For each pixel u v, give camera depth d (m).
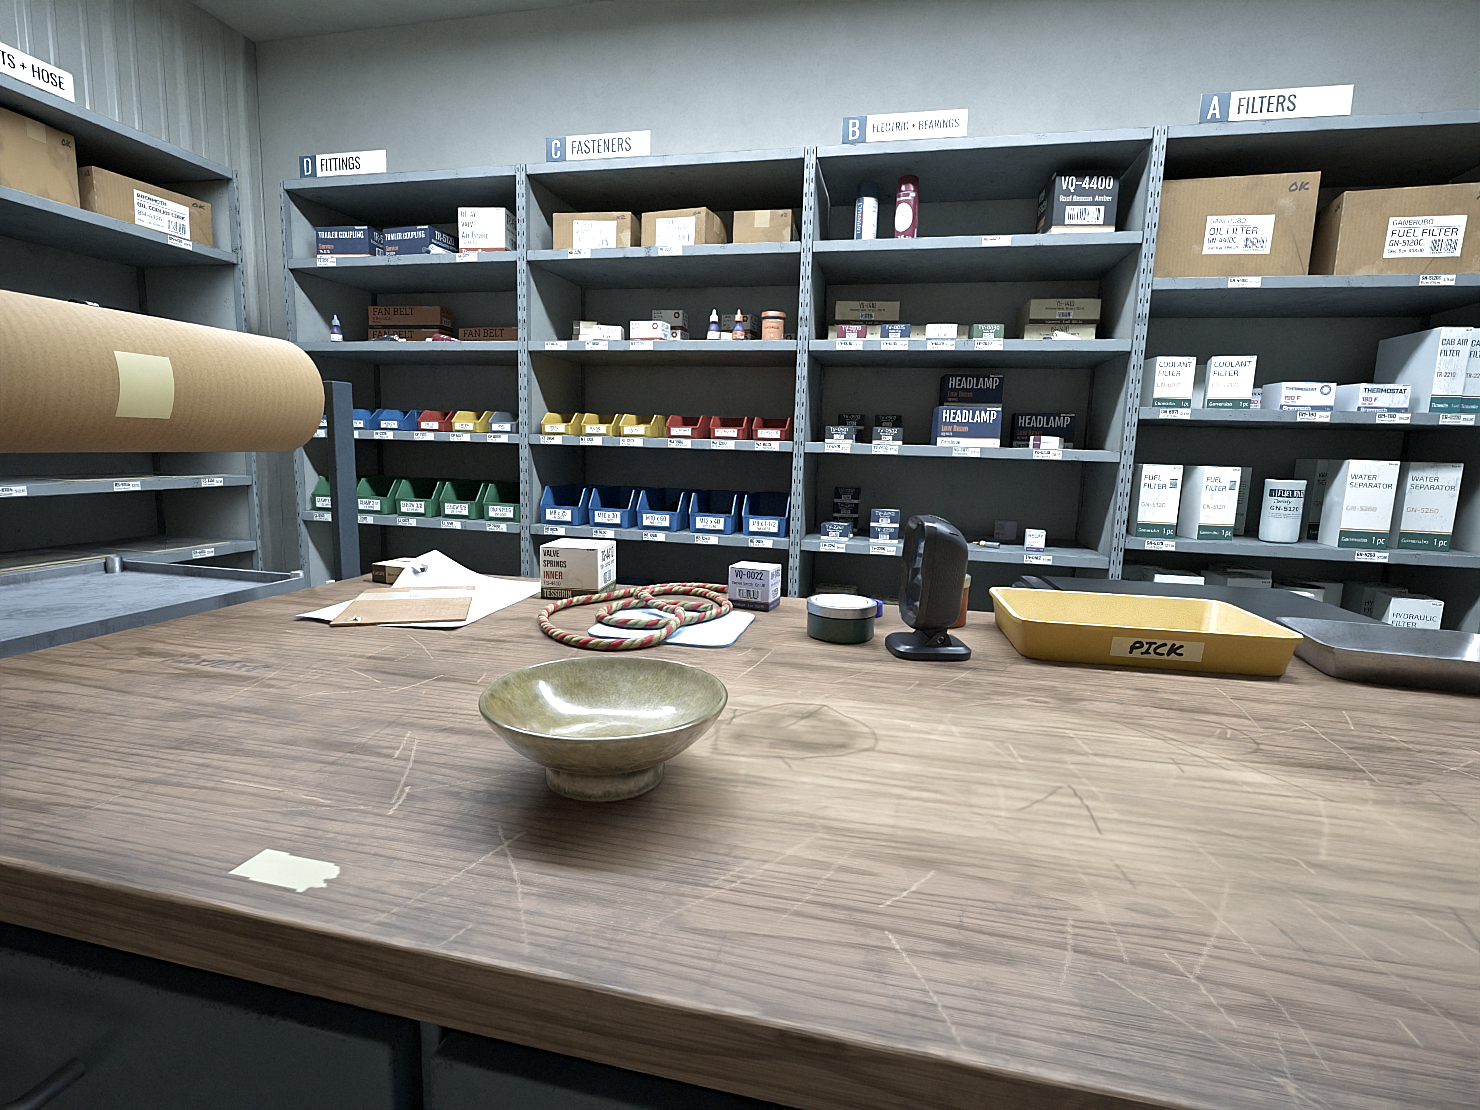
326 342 2.486
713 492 2.551
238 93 2.866
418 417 2.579
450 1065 0.327
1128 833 0.425
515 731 0.404
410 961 0.311
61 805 0.419
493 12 2.662
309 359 1.031
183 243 2.209
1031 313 2.169
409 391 2.932
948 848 0.404
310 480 2.643
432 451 2.945
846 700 0.638
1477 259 1.786
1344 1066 0.264
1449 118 1.717
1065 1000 0.293
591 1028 0.295
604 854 0.388
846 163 2.087
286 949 0.326
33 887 0.359
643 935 0.325
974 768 0.507
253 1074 0.356
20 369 0.677
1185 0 2.189
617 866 0.377
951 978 0.304
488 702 0.456
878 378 2.516
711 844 0.401
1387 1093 0.252
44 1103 0.365
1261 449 2.283
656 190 2.357
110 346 0.760
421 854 0.382
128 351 0.776
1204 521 2.007
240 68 2.856
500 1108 0.324
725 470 2.682
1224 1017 0.286
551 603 0.983
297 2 2.629
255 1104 0.358
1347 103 1.756
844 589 2.432
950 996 0.293
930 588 0.751
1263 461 2.287
